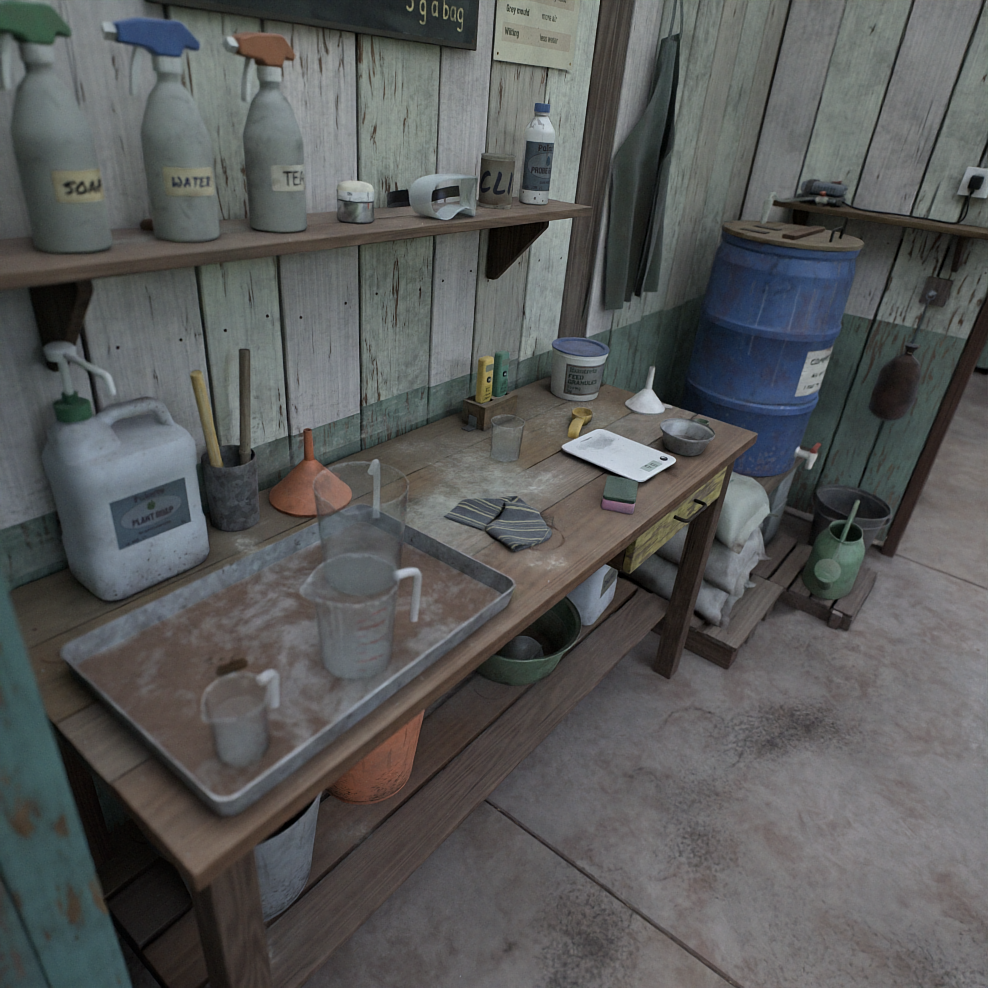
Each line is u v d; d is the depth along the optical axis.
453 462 1.574
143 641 1.010
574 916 1.550
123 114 0.987
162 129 0.915
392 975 1.419
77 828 0.711
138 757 0.847
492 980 1.426
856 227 2.618
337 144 1.273
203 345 1.210
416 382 1.676
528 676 1.789
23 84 0.801
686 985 1.447
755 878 1.661
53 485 1.028
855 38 2.429
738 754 1.978
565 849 1.686
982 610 2.670
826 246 2.172
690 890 1.623
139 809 0.788
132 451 1.016
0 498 1.043
